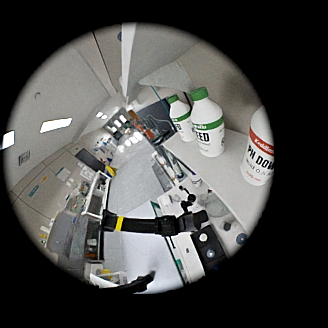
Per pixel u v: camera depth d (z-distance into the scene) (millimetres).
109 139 7933
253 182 52
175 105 190
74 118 2095
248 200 51
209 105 93
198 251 179
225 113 132
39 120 761
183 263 169
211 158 160
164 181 1371
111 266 744
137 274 192
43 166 1592
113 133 10307
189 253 198
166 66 133
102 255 1045
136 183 2238
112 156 6062
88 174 2905
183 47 54
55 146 2077
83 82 1087
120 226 202
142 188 1952
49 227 820
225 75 58
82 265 639
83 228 1249
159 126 719
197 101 104
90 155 4310
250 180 58
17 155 503
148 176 2101
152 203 606
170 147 308
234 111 100
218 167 134
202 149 170
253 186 52
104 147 6528
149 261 249
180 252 231
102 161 4993
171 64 129
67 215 1464
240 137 112
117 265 741
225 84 75
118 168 3876
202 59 67
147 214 525
